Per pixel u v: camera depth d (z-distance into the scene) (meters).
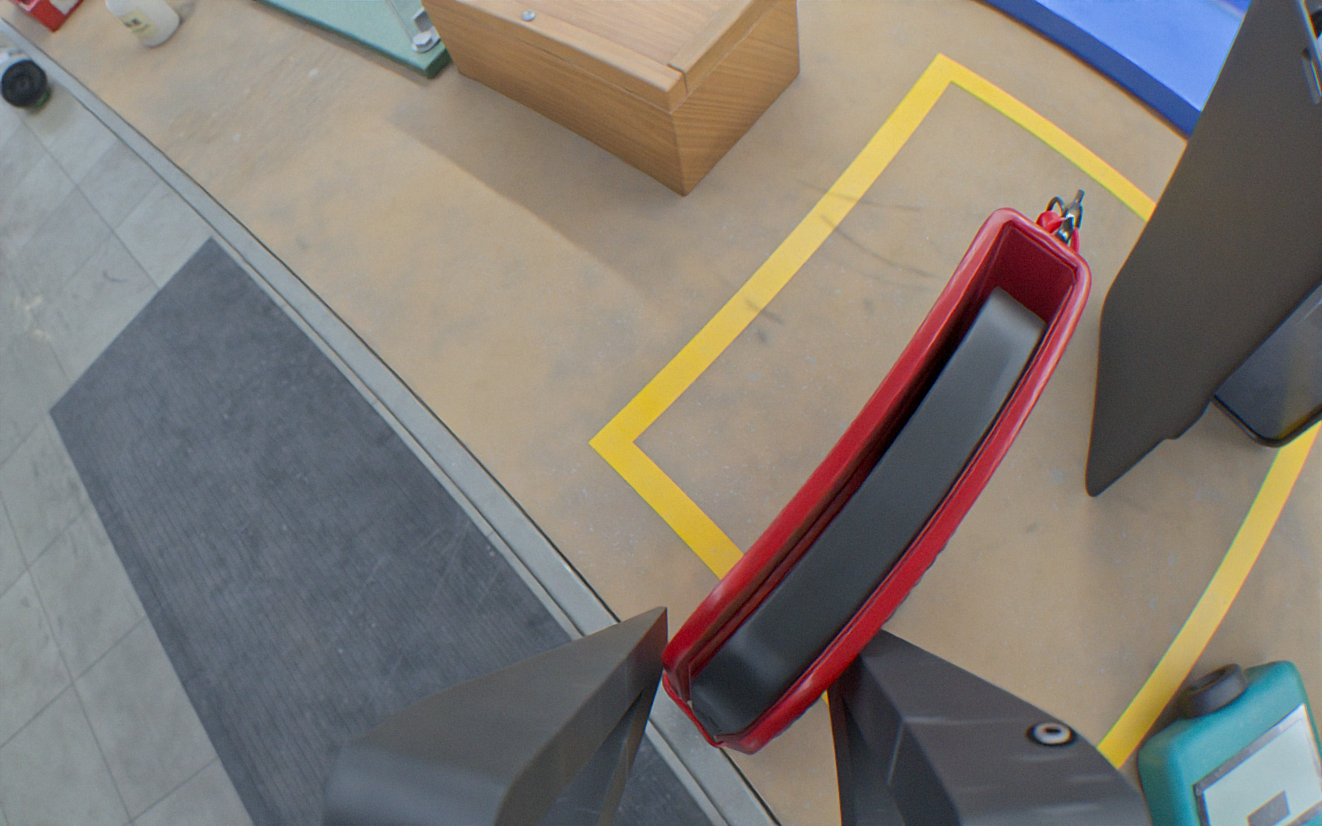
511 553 1.071
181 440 1.567
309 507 1.321
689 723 0.207
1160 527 0.109
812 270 0.216
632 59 0.220
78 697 1.526
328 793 0.075
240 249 0.408
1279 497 0.071
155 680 1.417
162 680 1.407
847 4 0.218
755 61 0.215
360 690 1.151
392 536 1.203
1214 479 0.094
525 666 0.095
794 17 0.205
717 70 0.211
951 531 0.067
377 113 0.376
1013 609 0.145
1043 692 0.131
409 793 0.069
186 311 1.683
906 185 0.195
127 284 1.856
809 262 0.218
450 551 1.131
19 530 1.817
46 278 2.105
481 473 0.284
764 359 0.223
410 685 1.103
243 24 0.481
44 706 1.580
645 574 0.232
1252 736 0.058
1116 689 0.111
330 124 0.395
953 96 0.183
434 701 0.087
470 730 0.077
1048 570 0.139
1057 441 0.144
